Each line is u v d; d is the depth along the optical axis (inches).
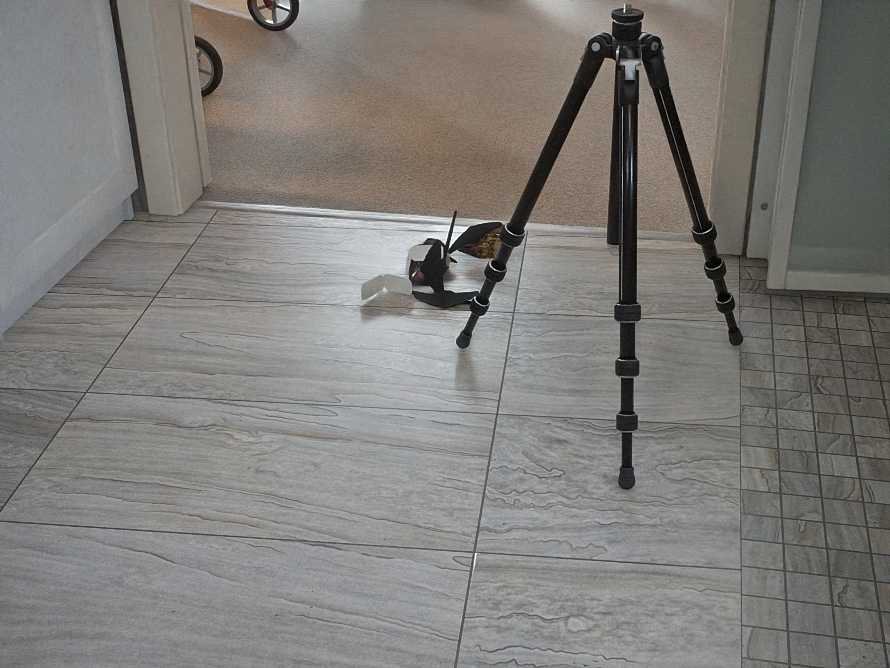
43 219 76.98
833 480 60.72
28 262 75.14
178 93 88.29
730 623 51.94
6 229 72.89
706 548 56.29
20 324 76.31
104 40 82.28
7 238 72.58
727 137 79.19
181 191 90.28
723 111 78.42
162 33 84.82
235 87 117.45
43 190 76.68
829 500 59.30
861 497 59.49
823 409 66.37
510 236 66.48
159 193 89.82
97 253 85.23
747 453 62.87
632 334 58.88
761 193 80.28
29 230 75.45
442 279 78.94
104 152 84.21
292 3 132.52
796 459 62.33
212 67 112.87
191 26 89.53
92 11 80.79
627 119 57.55
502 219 89.19
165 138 87.50
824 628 51.60
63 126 78.44
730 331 71.61
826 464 61.91
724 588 53.88
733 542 56.64
